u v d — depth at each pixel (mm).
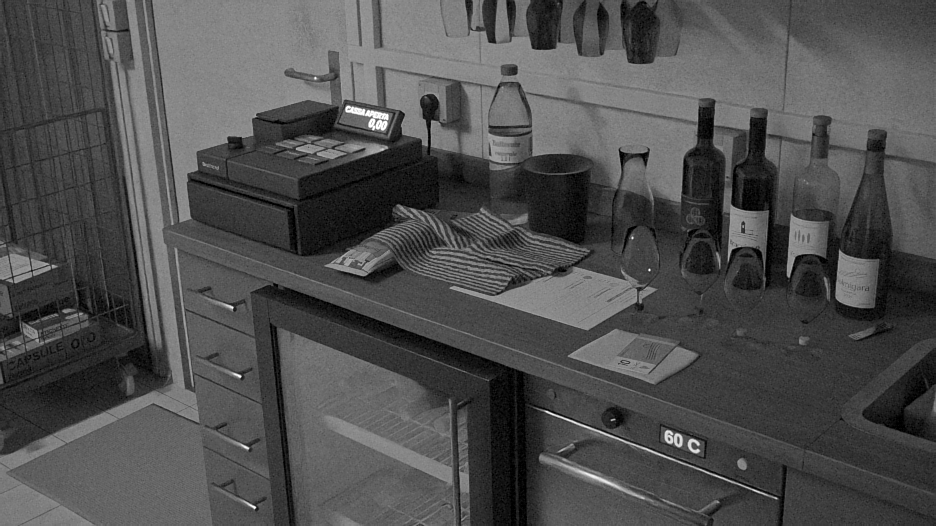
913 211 2048
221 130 3352
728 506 1752
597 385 1806
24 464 3400
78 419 3648
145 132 3518
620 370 1820
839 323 1957
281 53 3084
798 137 2124
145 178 3602
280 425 2344
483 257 2230
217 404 2593
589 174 2285
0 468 3395
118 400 3755
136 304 3709
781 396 1733
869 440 1613
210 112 3361
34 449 3488
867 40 2012
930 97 1971
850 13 2018
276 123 2595
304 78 2956
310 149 2427
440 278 2170
